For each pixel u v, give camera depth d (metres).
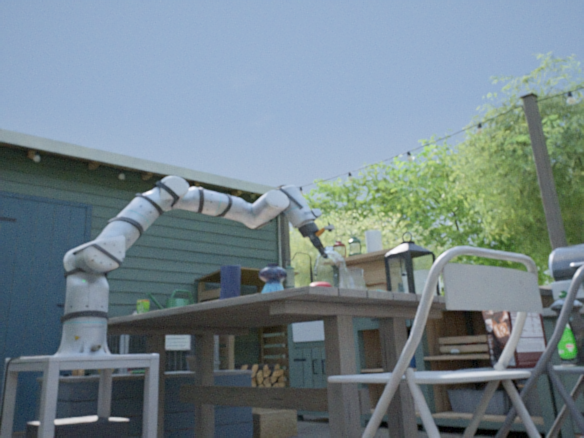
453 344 3.590
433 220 26.400
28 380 3.929
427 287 1.214
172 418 2.784
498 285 1.287
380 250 4.240
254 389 2.206
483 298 1.247
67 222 4.416
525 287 1.369
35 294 4.116
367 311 1.841
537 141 3.717
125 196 4.803
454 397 3.298
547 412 2.750
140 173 4.739
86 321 1.717
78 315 1.715
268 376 4.787
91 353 1.682
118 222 1.835
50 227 4.321
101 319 1.751
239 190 5.493
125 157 4.626
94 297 1.750
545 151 3.695
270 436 3.140
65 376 2.738
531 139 3.752
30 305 4.073
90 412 2.545
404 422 1.811
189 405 2.861
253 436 3.141
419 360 3.347
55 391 1.508
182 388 2.588
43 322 4.098
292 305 1.644
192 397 2.514
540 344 1.646
